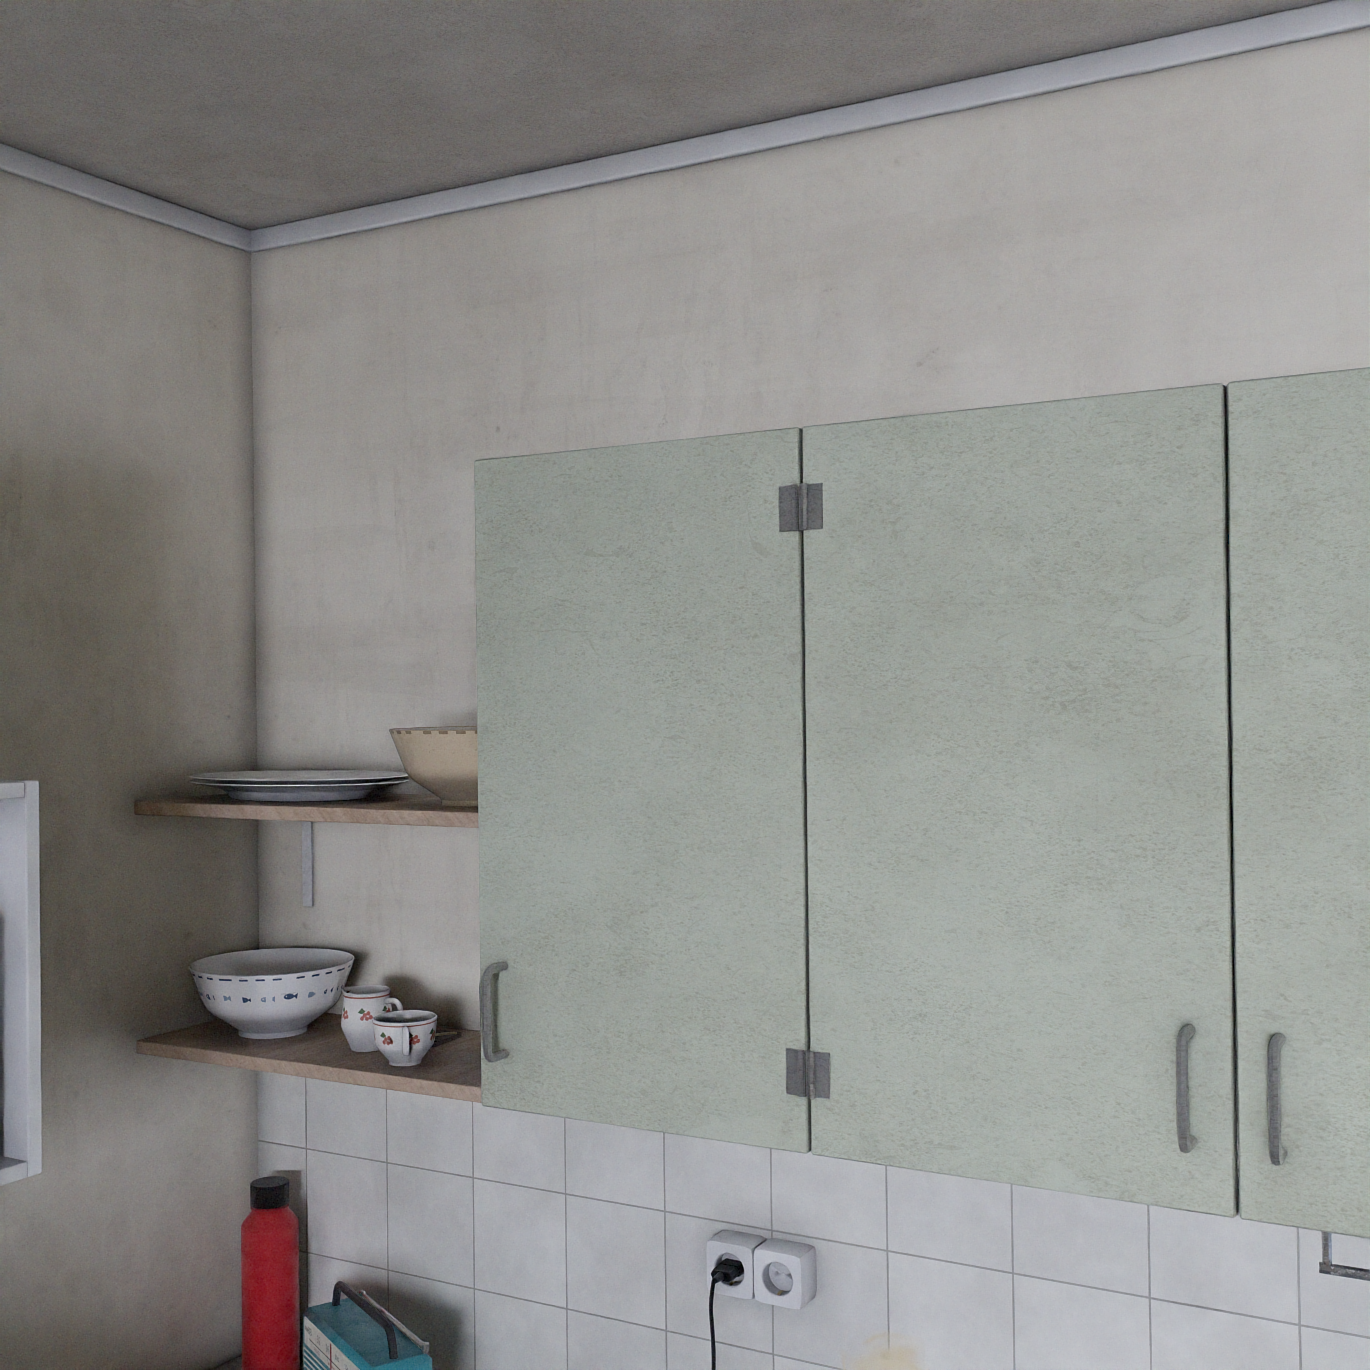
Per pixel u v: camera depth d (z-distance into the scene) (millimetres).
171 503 2182
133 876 2115
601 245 2022
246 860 2298
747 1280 1868
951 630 1457
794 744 1537
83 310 2056
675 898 1603
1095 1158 1393
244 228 2298
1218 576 1340
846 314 1854
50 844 2000
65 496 2027
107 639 2082
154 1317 2139
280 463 2295
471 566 2125
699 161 1940
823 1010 1522
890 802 1487
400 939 2187
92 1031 2053
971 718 1448
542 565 1683
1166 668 1361
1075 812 1401
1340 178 1589
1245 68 1633
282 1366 2175
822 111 1856
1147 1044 1370
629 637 1629
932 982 1467
